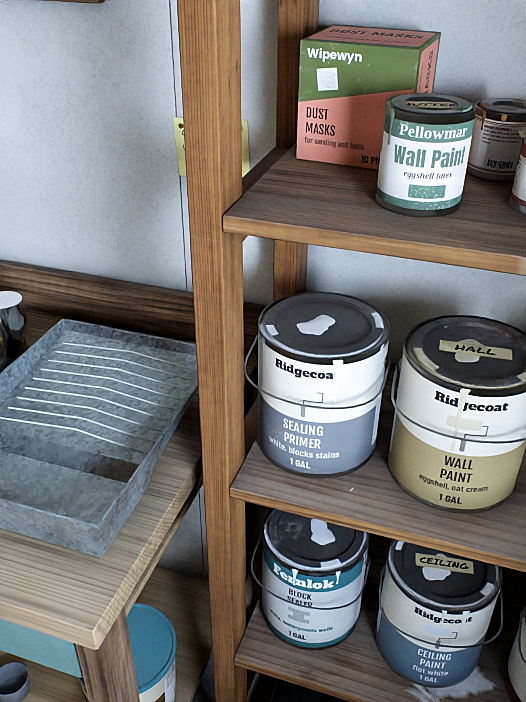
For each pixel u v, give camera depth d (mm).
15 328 1110
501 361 820
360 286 1101
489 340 859
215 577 1020
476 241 649
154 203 1143
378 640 1128
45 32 1047
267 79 977
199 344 796
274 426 909
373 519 863
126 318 1264
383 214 702
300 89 802
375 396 842
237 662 1120
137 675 1252
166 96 1038
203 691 1590
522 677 1021
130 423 1000
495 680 1089
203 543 1575
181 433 1029
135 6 982
